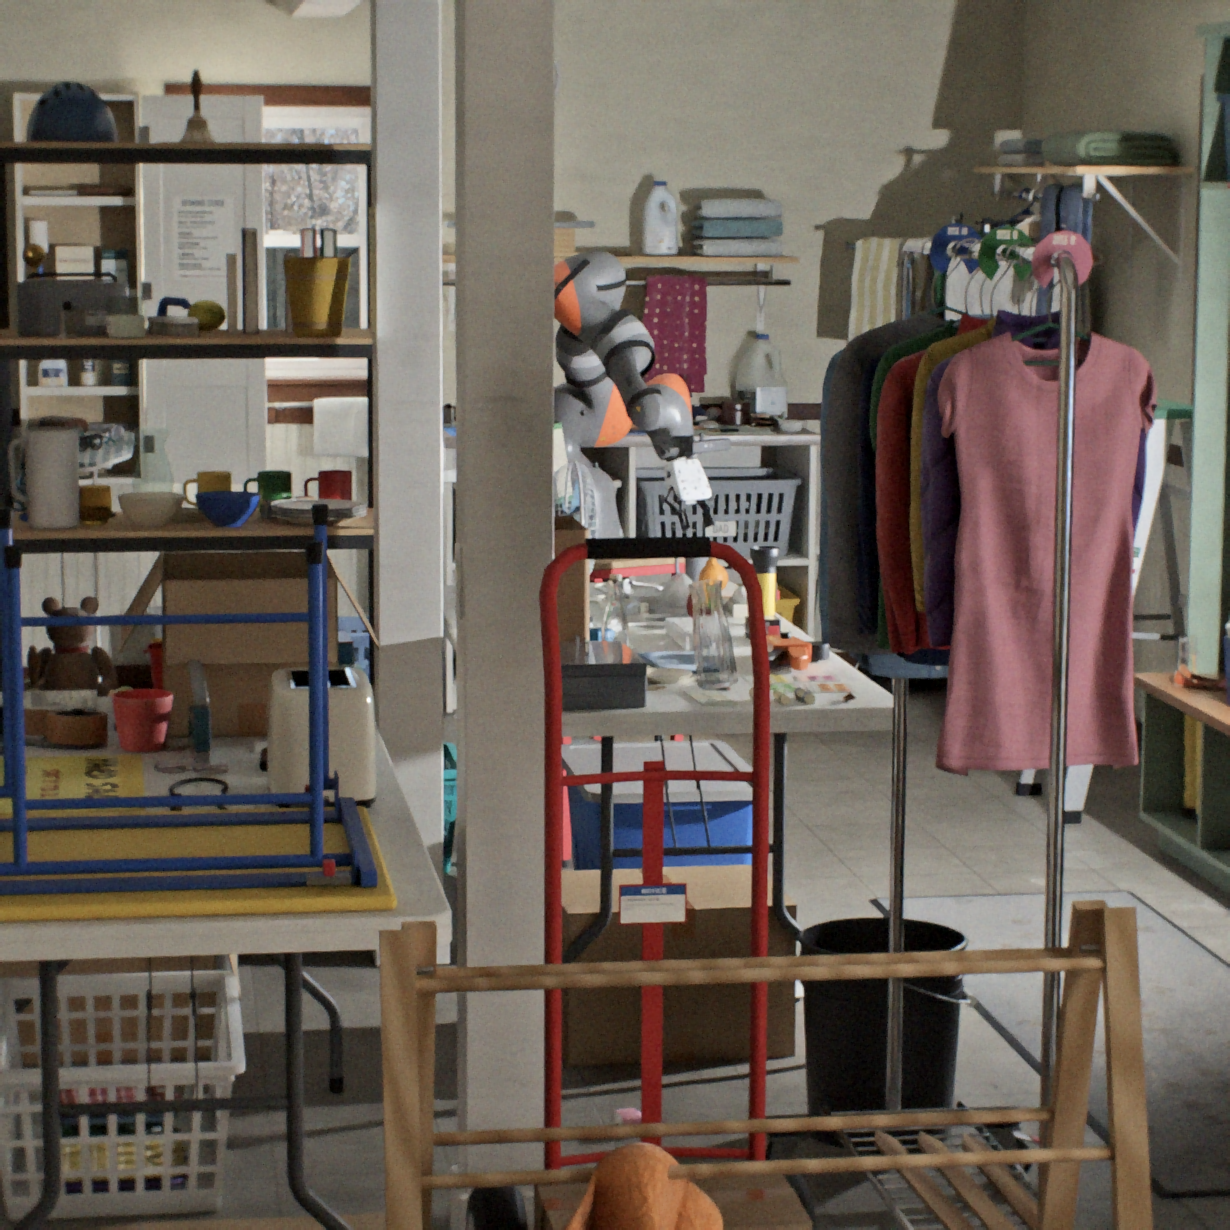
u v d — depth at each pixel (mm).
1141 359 4315
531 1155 4910
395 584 6667
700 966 2909
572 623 6060
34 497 6792
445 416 10122
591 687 5754
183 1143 5528
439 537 6666
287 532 6815
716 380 10536
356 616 10303
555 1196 4336
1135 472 4382
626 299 10451
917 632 4615
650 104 10371
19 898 4147
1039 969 2918
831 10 10416
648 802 4417
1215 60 7734
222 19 10125
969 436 4294
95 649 7004
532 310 4721
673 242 10279
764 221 10250
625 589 7266
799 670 6179
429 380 6616
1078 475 4322
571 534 6035
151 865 4207
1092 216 9793
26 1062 6021
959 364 4273
